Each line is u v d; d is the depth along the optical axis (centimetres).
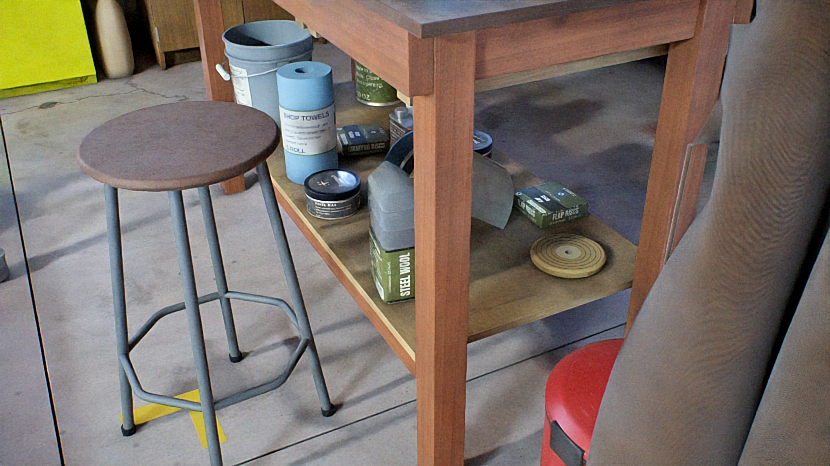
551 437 113.6
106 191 134.7
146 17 354.3
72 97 324.0
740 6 124.7
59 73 325.6
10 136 291.2
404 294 148.1
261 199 247.7
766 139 55.0
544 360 180.6
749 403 65.1
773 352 65.4
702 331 61.7
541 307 147.4
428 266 121.6
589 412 111.4
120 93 327.2
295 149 185.8
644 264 149.3
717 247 58.8
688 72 127.8
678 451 66.8
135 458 156.8
